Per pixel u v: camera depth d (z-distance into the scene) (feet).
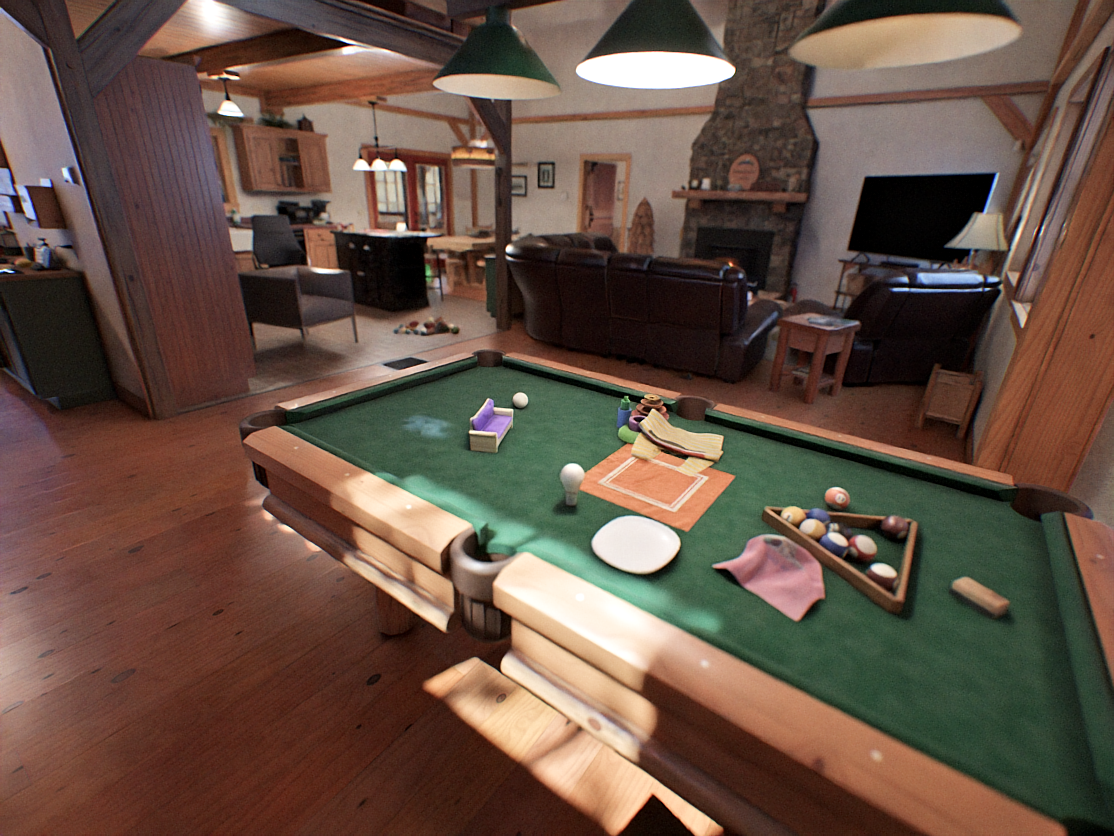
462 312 23.095
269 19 11.616
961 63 20.578
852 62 3.519
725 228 26.134
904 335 14.806
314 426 5.709
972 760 2.528
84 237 10.944
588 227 32.687
